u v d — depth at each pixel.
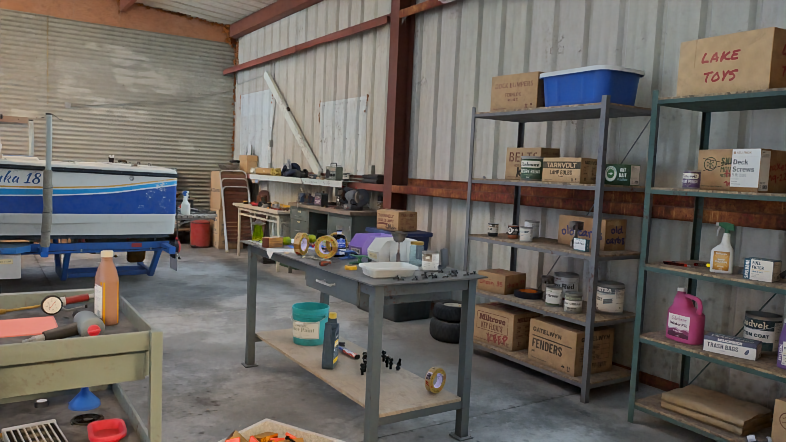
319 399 3.715
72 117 9.817
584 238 4.168
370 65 7.305
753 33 3.064
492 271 4.706
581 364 3.979
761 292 3.673
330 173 7.603
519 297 4.451
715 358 3.161
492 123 5.582
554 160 4.096
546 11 5.044
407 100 6.656
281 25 9.428
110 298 2.044
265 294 6.669
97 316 1.910
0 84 9.279
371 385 2.916
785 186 3.294
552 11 4.988
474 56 5.777
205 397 3.668
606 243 4.041
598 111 3.905
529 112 4.209
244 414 3.443
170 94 10.556
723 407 3.272
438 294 3.253
